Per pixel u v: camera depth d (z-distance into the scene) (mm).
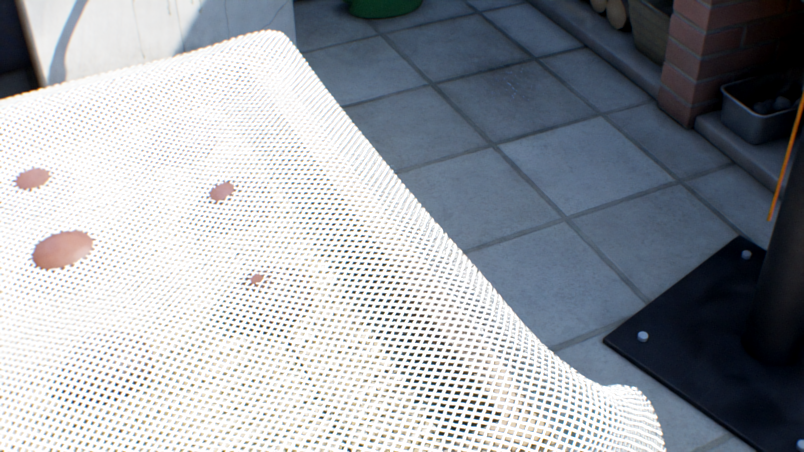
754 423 1491
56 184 582
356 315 523
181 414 443
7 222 550
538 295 1722
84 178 584
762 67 2139
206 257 531
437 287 500
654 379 1575
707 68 2046
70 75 1866
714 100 2131
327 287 502
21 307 501
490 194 1945
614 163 2040
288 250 525
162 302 500
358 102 2201
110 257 531
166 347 471
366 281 544
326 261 557
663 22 2165
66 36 1810
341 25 2494
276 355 505
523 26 2511
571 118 2171
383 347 468
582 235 1853
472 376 447
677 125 2163
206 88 678
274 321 487
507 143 2086
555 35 2478
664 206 1931
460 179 1981
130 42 1888
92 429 434
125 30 1866
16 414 464
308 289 520
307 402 482
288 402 446
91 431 434
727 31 2003
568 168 2021
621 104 2224
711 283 1739
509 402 442
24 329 486
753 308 1564
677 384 1551
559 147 2080
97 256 531
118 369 466
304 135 595
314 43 2416
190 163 626
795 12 2077
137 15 1859
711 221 1898
